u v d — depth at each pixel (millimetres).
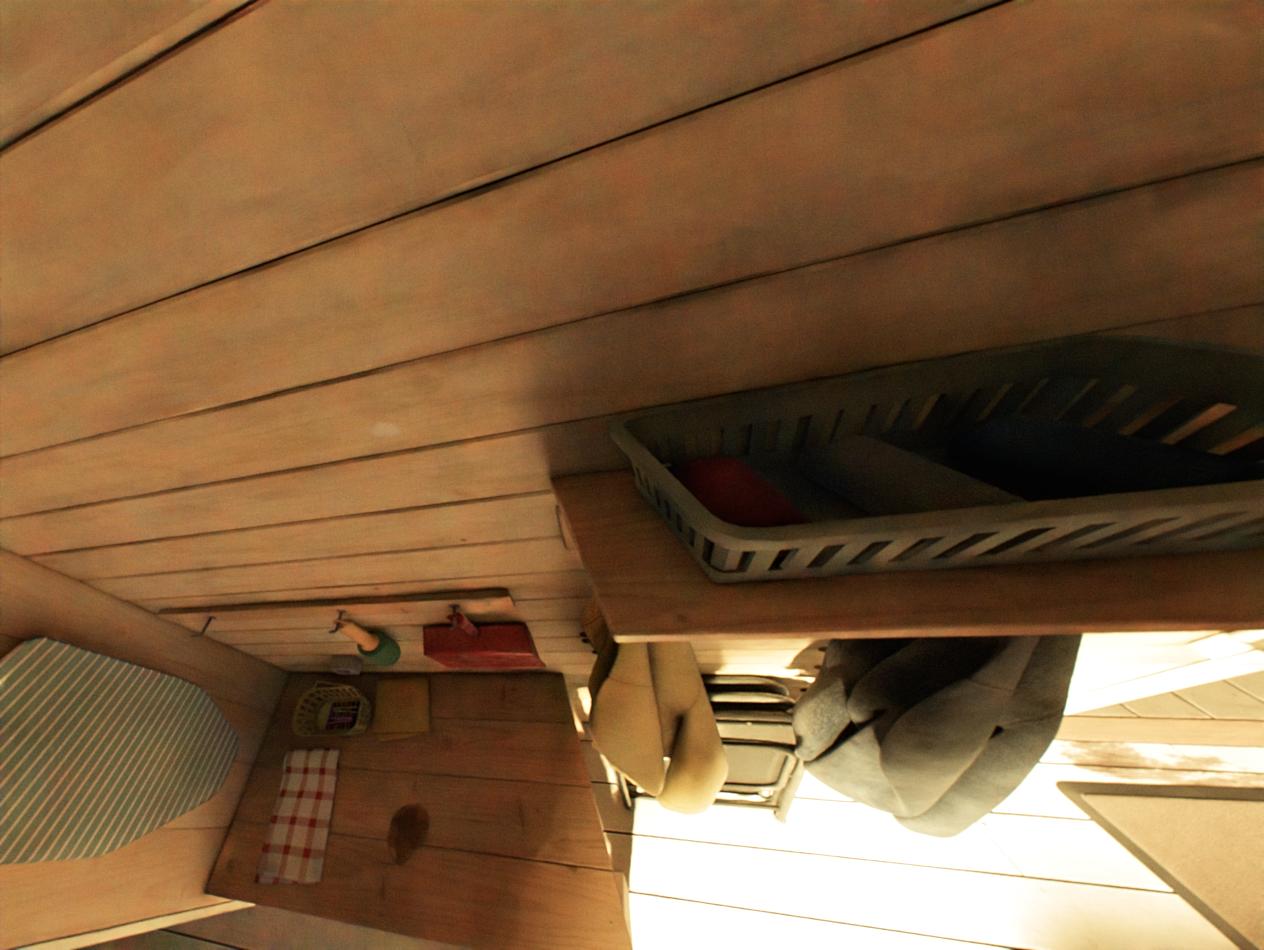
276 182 213
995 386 245
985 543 177
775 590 225
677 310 250
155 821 675
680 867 1057
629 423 288
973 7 153
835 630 199
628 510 315
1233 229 198
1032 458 215
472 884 659
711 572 227
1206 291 220
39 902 544
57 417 371
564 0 157
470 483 402
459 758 827
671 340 266
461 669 977
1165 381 204
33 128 206
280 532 510
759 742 846
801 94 172
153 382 329
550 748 798
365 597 661
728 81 171
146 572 648
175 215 229
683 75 171
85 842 580
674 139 187
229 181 214
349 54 173
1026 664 378
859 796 610
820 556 233
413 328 273
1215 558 181
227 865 775
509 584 579
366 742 907
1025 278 221
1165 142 175
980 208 198
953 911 890
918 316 242
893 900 924
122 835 625
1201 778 954
